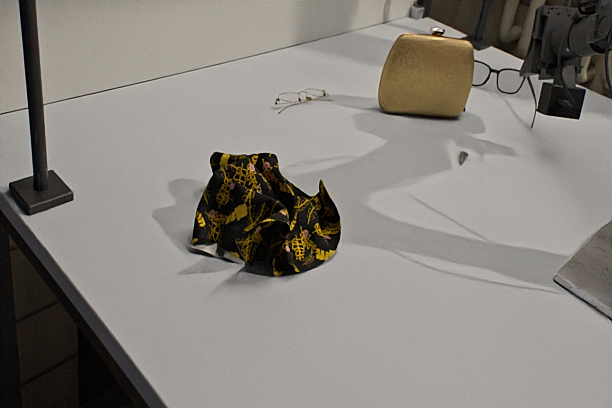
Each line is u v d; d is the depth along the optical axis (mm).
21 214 794
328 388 651
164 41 1142
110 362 708
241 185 794
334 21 1487
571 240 953
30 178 834
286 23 1365
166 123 1035
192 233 816
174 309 704
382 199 958
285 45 1390
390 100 1186
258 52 1335
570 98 1042
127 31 1077
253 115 1110
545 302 824
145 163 930
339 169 1008
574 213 1018
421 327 746
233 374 645
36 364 1431
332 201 840
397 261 840
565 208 1026
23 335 1372
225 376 641
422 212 947
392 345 715
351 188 968
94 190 857
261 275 772
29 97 760
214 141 1014
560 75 1031
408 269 830
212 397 619
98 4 1020
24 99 991
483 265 866
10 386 1130
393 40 1548
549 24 1107
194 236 780
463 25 2254
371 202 946
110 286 717
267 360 667
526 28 1962
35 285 1342
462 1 2236
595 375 735
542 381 712
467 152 1129
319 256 811
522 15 2094
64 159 904
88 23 1019
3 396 1127
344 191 958
